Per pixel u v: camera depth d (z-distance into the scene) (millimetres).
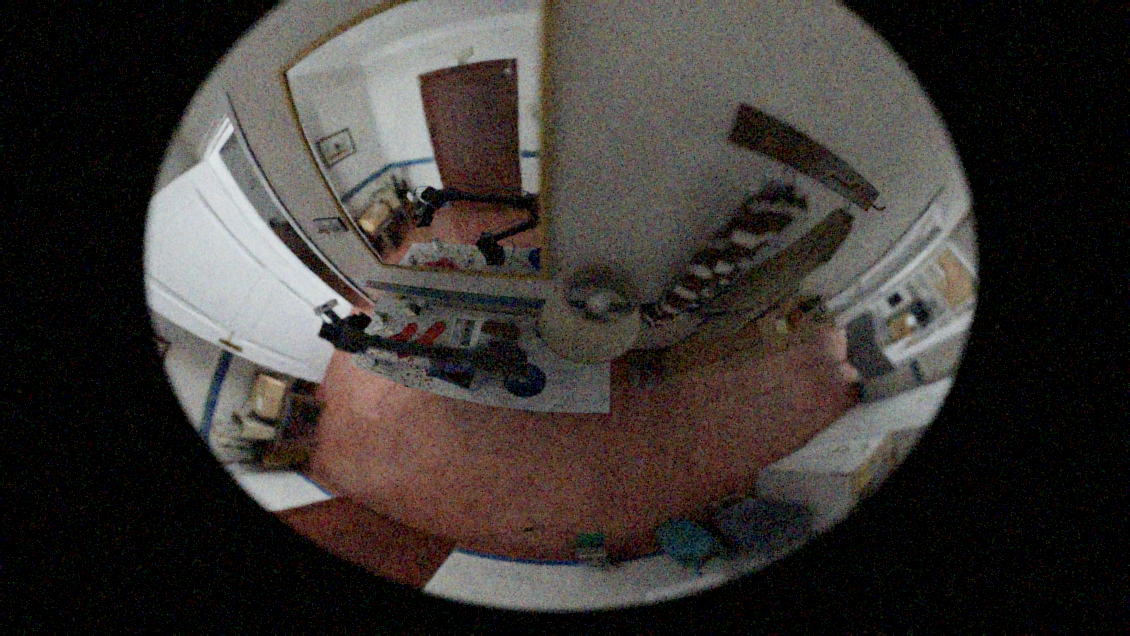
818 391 989
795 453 551
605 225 530
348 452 644
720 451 865
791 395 1067
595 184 437
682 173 391
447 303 967
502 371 372
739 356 830
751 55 143
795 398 1029
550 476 851
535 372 750
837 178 245
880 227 321
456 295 886
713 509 449
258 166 257
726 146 319
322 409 838
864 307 1075
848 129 158
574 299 845
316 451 502
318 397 904
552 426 1149
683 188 421
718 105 252
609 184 434
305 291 1061
